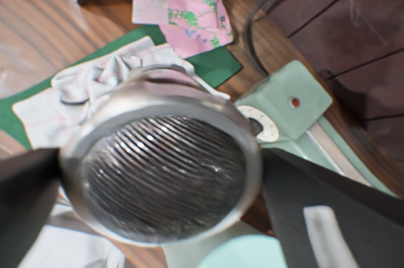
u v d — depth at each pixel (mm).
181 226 57
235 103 284
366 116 373
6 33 256
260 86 251
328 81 380
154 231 57
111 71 229
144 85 62
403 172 406
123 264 508
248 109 263
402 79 300
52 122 241
